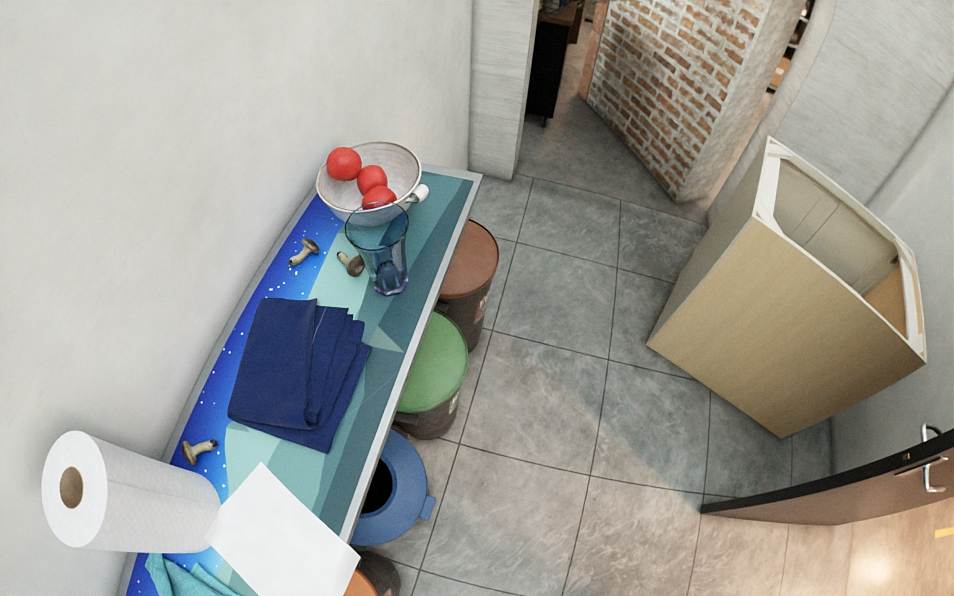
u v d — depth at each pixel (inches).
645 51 77.52
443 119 60.04
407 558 48.37
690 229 82.43
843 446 50.96
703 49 61.67
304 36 22.51
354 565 17.28
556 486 54.41
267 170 23.96
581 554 48.69
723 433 57.80
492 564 48.18
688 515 50.79
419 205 28.90
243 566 15.63
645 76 81.17
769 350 47.61
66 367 11.55
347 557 16.85
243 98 19.43
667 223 83.03
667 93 76.62
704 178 81.43
